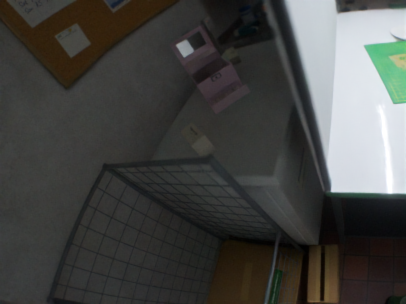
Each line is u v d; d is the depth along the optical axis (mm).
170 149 774
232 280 1103
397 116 721
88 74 516
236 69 1009
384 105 767
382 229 1006
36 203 374
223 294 1067
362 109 783
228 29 1325
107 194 640
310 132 418
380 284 1051
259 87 834
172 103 957
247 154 632
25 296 291
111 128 648
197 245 1153
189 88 1066
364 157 664
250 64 997
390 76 855
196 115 856
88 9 432
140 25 671
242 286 1071
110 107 632
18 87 291
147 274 794
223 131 730
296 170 774
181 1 880
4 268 253
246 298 1029
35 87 342
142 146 803
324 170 533
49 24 323
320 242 1281
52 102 407
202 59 769
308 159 961
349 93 855
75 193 512
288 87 777
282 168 619
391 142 667
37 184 380
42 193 395
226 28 1335
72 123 489
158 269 860
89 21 453
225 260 1181
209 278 1177
